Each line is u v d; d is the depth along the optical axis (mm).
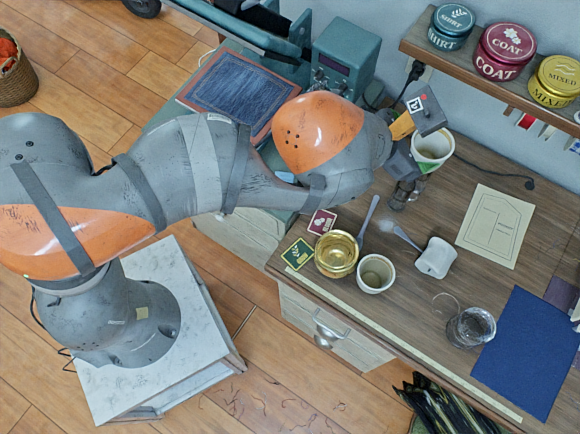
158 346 1200
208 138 579
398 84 1301
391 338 1073
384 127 723
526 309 1097
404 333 1078
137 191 547
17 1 2512
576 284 1121
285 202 635
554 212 1194
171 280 1321
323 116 617
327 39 1057
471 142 1276
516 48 902
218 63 1208
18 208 506
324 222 1185
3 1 2513
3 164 518
